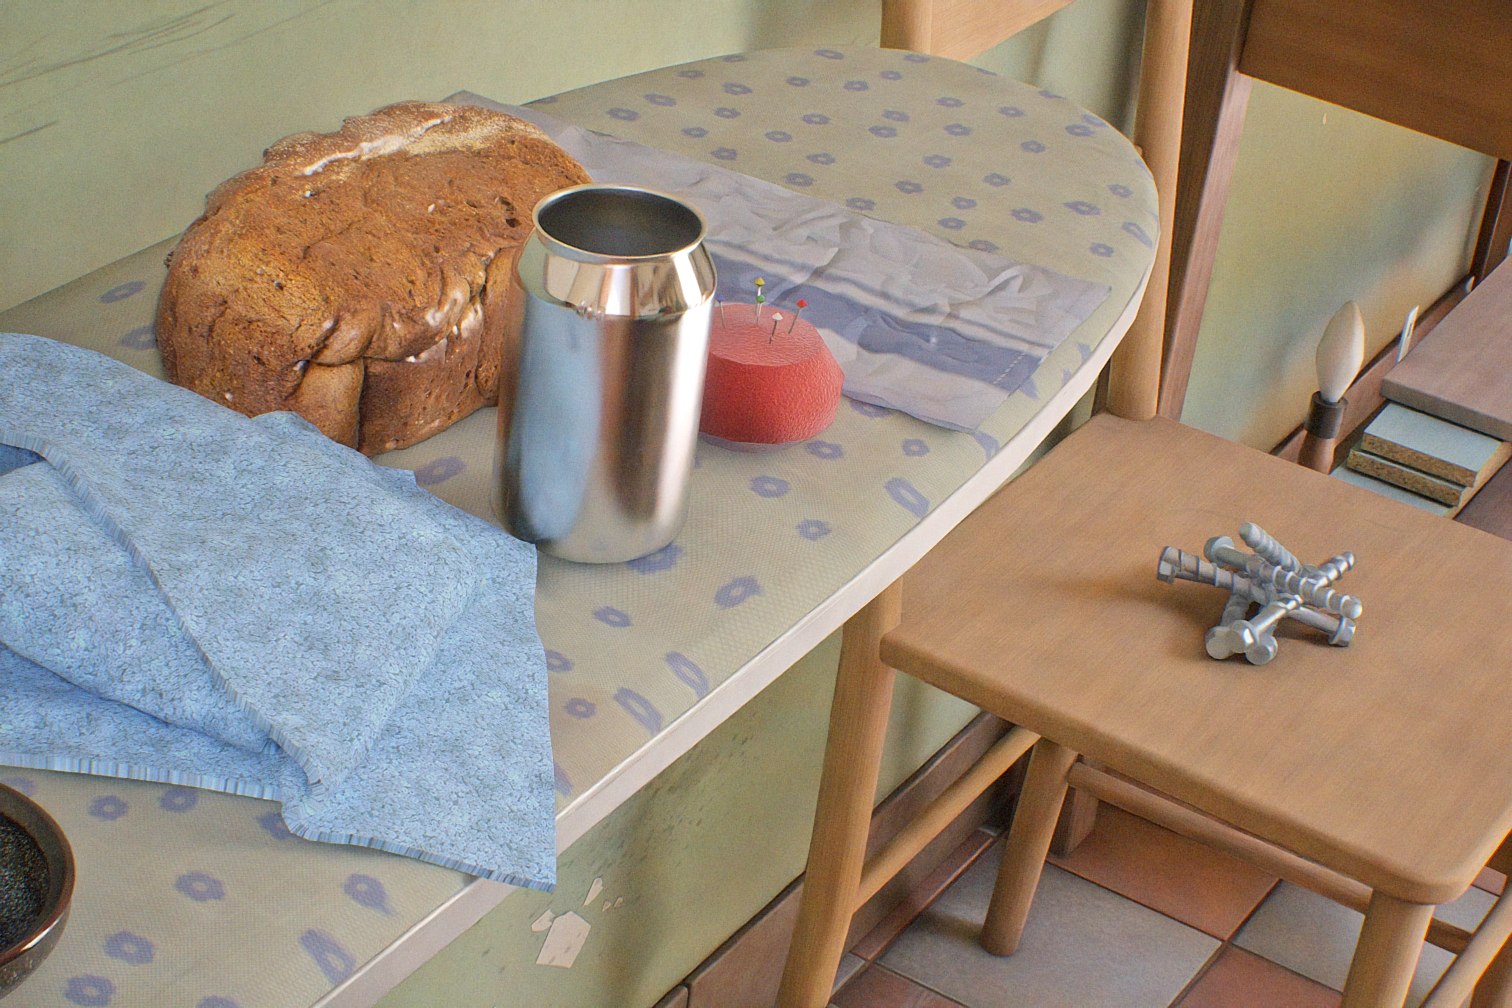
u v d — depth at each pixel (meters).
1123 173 1.366
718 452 1.101
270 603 0.914
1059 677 1.782
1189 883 2.415
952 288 1.231
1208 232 2.177
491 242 1.070
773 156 1.333
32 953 0.767
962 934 2.325
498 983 1.811
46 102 1.186
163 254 1.190
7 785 0.883
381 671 0.907
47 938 0.772
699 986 2.059
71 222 1.226
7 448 0.997
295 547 0.932
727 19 1.632
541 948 1.845
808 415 1.090
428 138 1.107
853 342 1.183
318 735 0.883
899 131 1.373
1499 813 1.714
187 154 1.274
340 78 1.349
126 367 1.017
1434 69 2.032
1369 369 2.972
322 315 1.020
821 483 1.093
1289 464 2.042
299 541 0.935
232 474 0.963
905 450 1.123
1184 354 2.228
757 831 2.072
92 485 0.940
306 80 1.328
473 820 0.896
